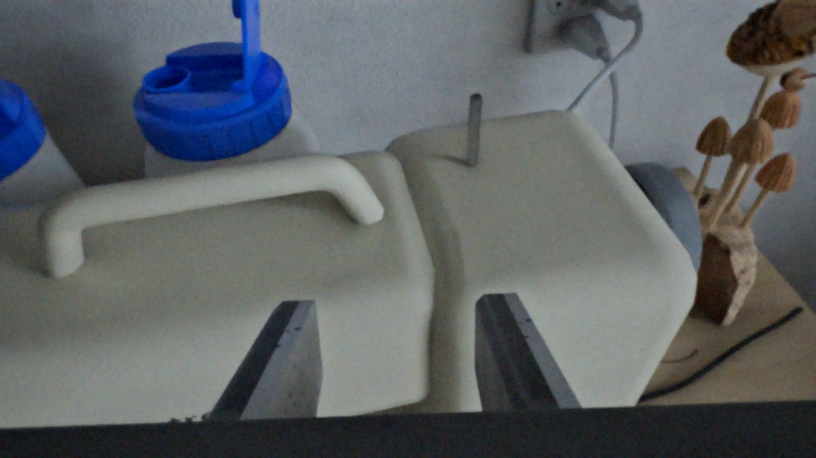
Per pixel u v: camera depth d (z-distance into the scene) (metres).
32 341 0.193
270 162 0.203
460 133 0.265
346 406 0.229
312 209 0.233
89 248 0.222
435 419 0.056
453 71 0.518
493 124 0.271
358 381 0.217
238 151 0.332
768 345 0.487
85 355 0.191
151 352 0.193
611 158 0.254
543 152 0.254
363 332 0.201
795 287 0.961
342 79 0.500
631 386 0.250
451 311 0.202
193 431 0.056
